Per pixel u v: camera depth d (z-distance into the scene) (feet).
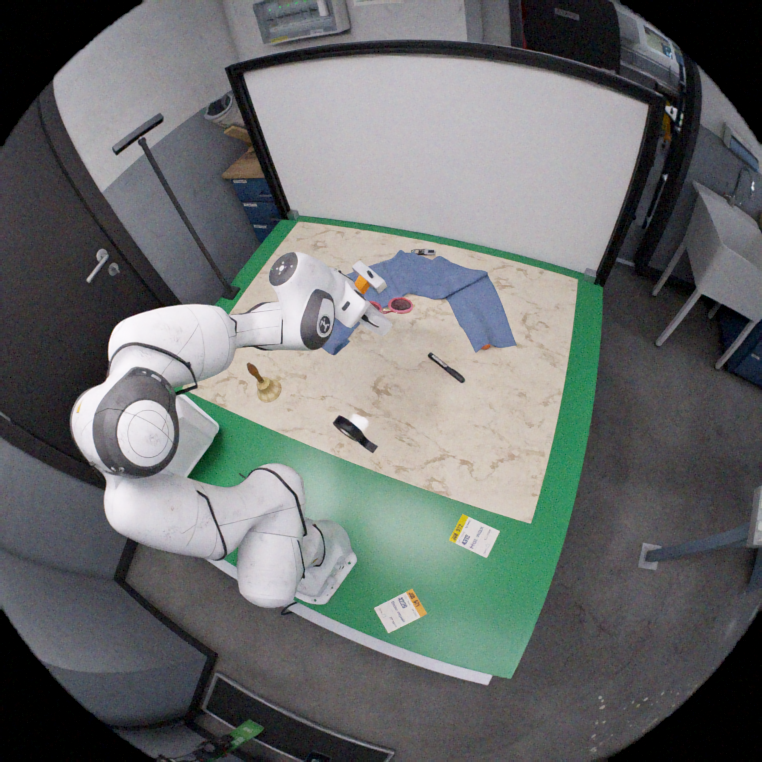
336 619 2.562
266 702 3.715
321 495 3.090
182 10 2.392
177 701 3.164
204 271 5.518
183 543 1.298
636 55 8.414
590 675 3.436
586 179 2.882
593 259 3.658
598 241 3.423
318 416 3.450
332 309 2.218
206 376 1.554
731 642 2.336
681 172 4.170
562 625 3.969
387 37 3.430
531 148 2.885
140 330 1.233
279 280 2.026
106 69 2.133
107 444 0.949
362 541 2.862
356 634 2.494
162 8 1.982
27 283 2.630
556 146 2.740
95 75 2.032
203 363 1.476
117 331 1.217
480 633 2.373
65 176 2.591
